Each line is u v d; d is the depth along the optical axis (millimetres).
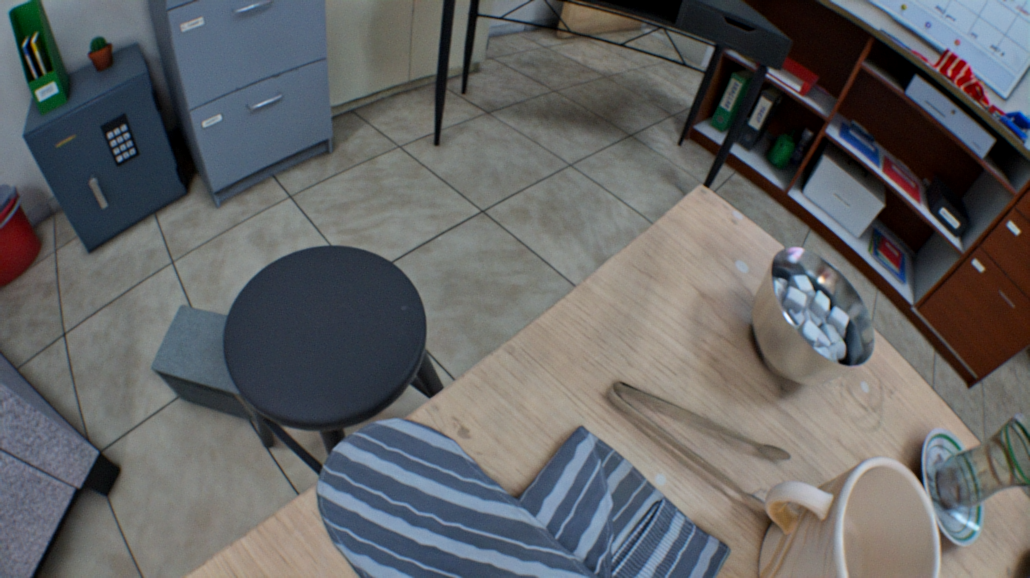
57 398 760
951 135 1005
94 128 859
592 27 2718
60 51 841
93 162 913
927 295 1335
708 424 247
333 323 575
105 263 1056
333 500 195
